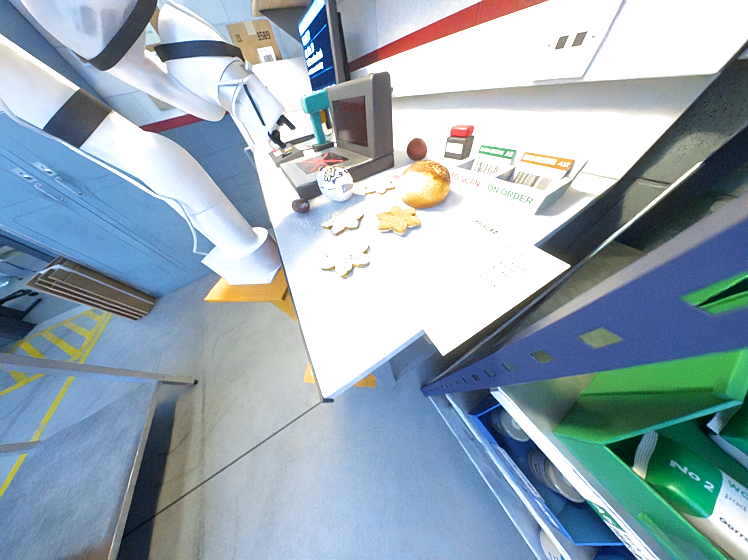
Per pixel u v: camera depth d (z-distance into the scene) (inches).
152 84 8.31
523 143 15.18
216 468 29.51
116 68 7.40
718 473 4.63
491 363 7.51
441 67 16.52
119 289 53.70
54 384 45.40
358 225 12.56
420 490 24.69
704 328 2.26
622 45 8.47
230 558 22.79
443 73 16.65
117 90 41.85
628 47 8.36
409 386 33.80
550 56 10.55
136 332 53.80
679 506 4.66
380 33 22.53
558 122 12.72
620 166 11.22
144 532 25.35
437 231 10.77
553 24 9.84
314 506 25.11
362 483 26.04
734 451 5.32
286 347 43.08
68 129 8.27
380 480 25.98
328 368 6.43
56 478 24.76
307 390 35.99
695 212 9.96
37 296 79.39
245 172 66.88
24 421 39.59
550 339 4.48
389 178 17.52
